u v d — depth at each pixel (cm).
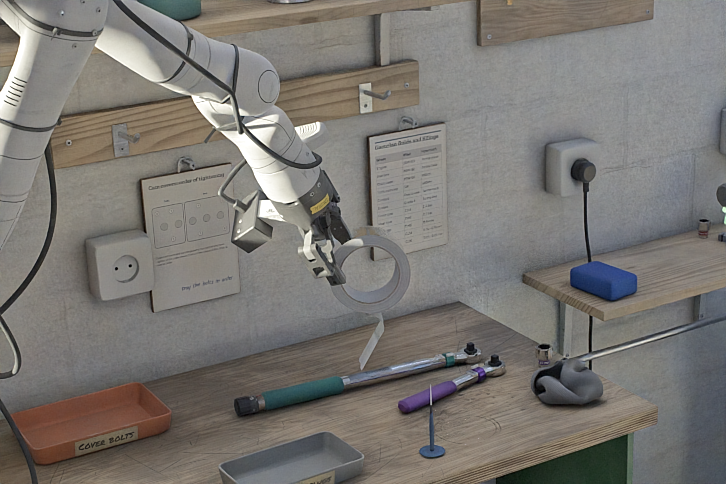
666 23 249.2
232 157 213.1
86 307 207.5
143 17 149.2
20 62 135.7
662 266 248.0
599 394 201.7
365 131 223.7
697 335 273.8
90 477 187.4
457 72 229.6
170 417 198.5
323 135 178.3
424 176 230.3
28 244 200.4
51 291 204.0
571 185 242.0
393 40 221.9
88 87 198.8
